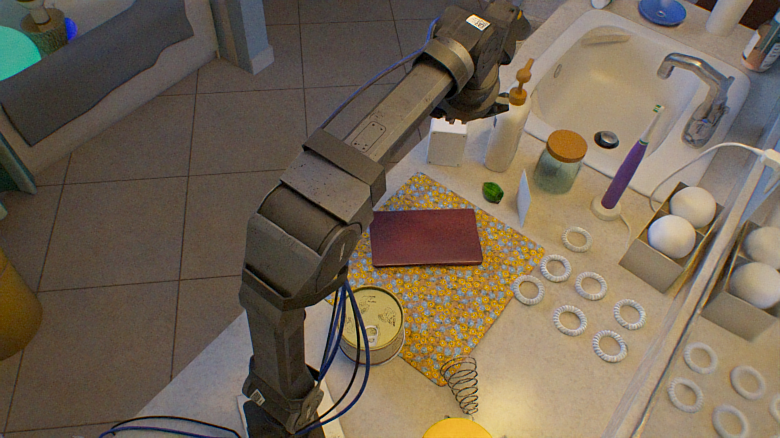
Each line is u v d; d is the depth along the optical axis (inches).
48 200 82.77
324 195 20.43
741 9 53.86
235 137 91.55
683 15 56.98
